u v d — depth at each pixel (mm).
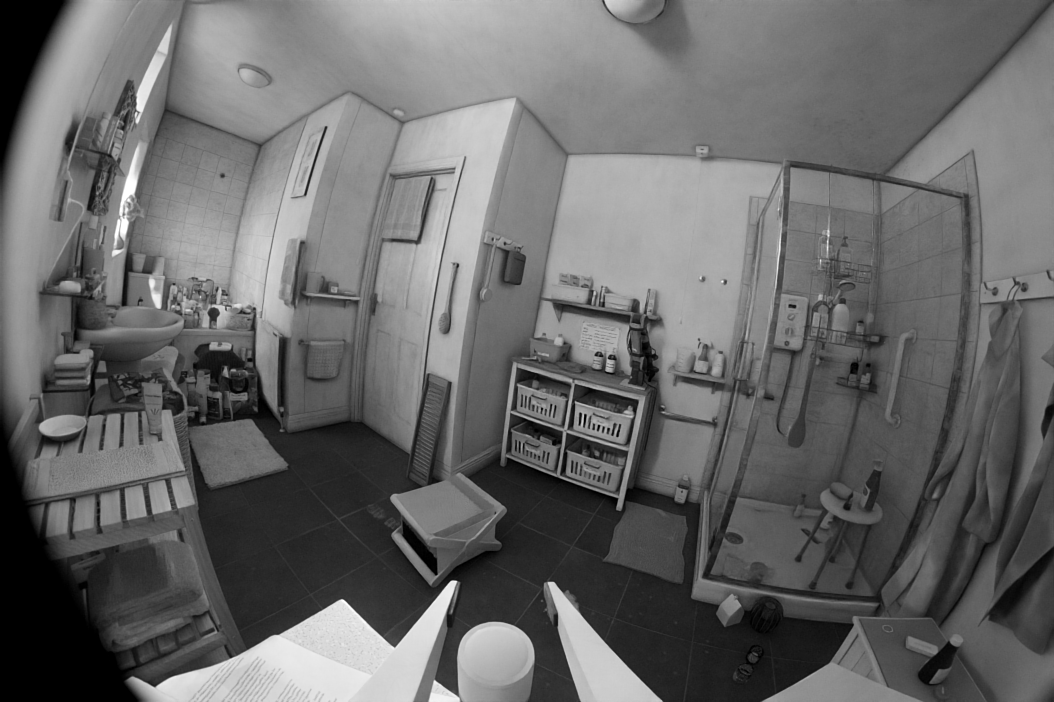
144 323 752
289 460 1321
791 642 789
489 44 1281
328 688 126
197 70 1055
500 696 105
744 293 1973
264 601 533
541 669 682
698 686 644
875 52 841
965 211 858
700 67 1268
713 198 2093
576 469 2026
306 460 1393
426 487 1238
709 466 1941
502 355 2090
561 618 86
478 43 1273
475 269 1725
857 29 781
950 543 539
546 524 1526
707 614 986
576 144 2297
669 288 2148
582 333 2325
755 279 1725
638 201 2270
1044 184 473
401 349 1978
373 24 1079
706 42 1104
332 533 988
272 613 511
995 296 696
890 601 645
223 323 2177
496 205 1799
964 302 849
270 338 1622
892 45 772
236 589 506
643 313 2193
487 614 870
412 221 1952
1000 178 669
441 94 1740
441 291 1790
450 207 1807
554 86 1605
